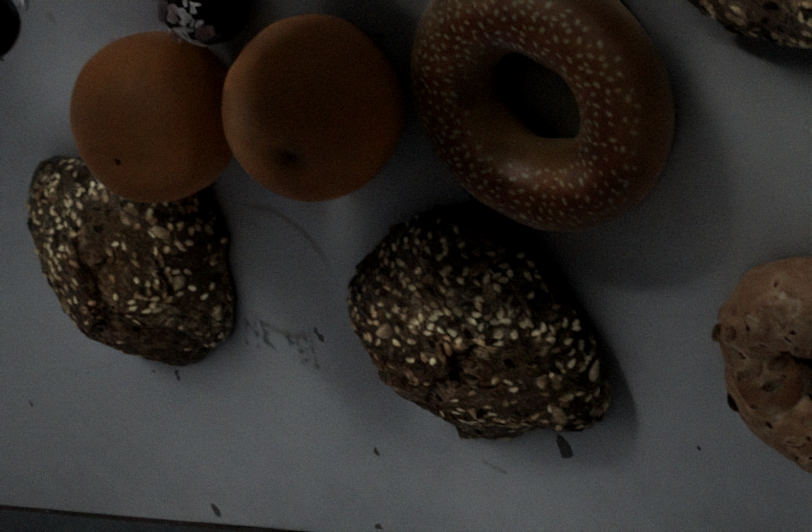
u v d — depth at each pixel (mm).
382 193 689
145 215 742
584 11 553
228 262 768
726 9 522
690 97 580
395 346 672
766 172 579
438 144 612
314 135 605
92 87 664
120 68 661
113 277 757
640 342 654
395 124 623
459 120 603
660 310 640
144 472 903
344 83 605
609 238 635
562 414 662
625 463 695
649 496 697
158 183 672
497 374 657
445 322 651
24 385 924
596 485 711
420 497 782
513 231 648
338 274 731
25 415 941
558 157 594
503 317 643
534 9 557
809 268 571
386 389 754
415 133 661
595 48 553
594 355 655
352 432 784
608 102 558
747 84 565
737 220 597
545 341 646
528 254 647
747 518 673
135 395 868
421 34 593
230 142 626
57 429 930
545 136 625
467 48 581
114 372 868
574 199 586
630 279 640
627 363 664
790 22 505
